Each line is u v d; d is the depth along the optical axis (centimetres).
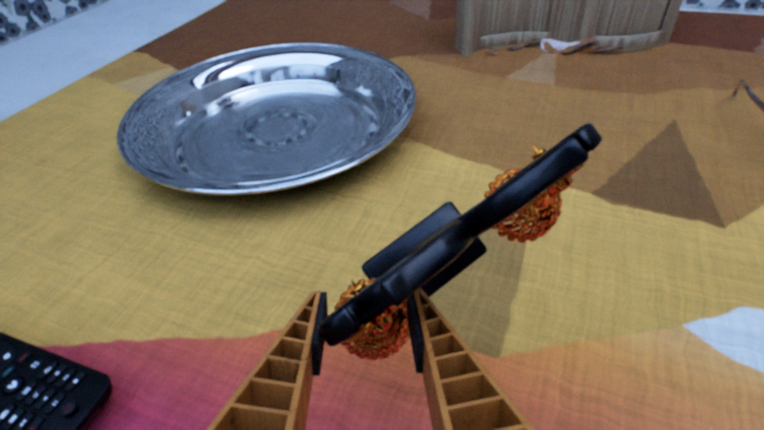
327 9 79.8
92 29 78.7
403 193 42.2
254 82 59.0
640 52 61.3
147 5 86.9
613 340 30.1
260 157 47.4
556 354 29.6
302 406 11.4
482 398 11.9
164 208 42.4
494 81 57.3
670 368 28.5
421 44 66.8
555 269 34.7
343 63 57.5
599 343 30.0
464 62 61.7
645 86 54.4
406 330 17.1
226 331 32.1
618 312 31.7
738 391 27.2
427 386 12.8
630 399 27.2
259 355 30.6
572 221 38.4
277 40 70.6
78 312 34.0
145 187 44.9
